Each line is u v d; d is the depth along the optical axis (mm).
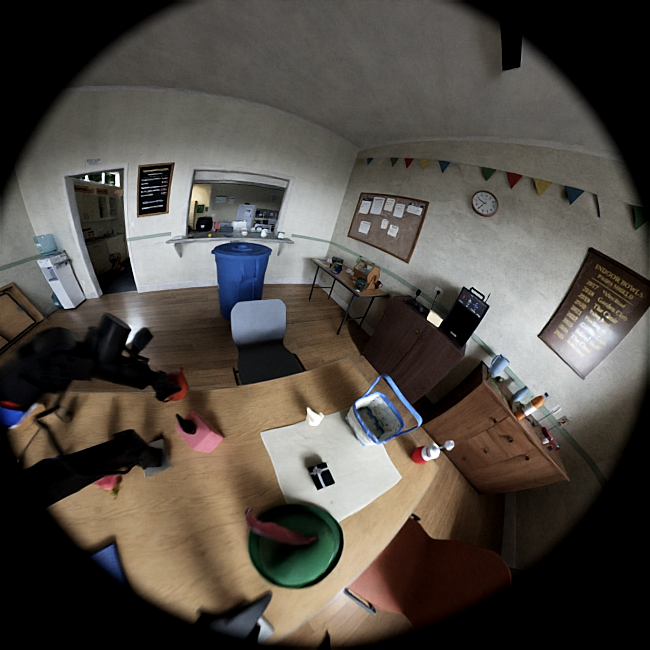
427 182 1067
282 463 262
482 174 478
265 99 566
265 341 976
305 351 1633
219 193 3581
